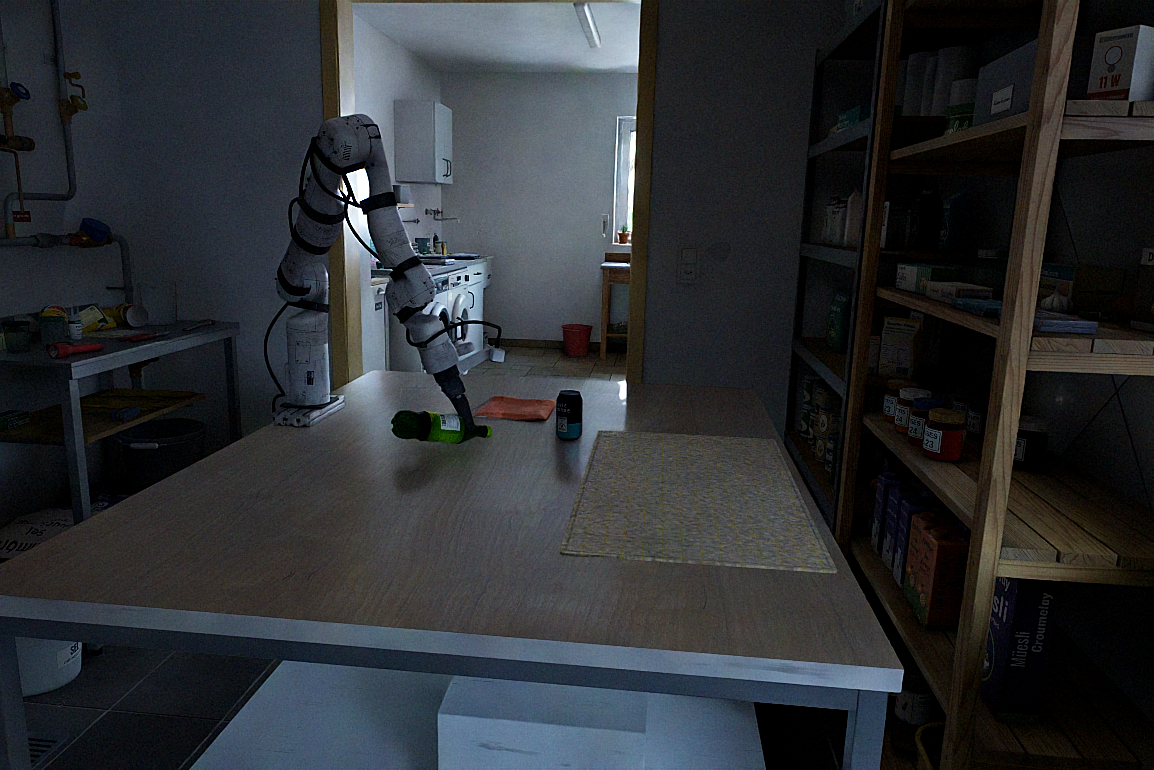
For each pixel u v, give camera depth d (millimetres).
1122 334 1179
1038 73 1086
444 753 1428
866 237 1946
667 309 2987
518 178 7469
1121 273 1405
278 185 3053
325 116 2968
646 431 1855
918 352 2126
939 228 2294
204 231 3122
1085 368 1138
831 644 938
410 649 954
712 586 1078
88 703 2055
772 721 2054
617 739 1383
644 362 3037
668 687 936
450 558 1145
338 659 979
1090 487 1488
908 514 1778
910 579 1742
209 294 3172
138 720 1992
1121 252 1599
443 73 7353
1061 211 1845
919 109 2372
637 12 5063
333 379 3172
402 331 5088
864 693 910
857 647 933
